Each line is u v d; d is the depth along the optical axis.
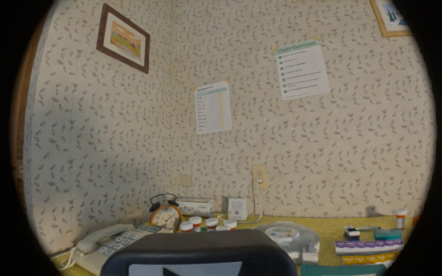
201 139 1.046
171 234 0.063
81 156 0.635
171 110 1.150
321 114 0.816
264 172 0.886
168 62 1.176
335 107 0.795
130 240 0.505
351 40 0.786
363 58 0.761
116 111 0.796
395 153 0.683
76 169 0.613
